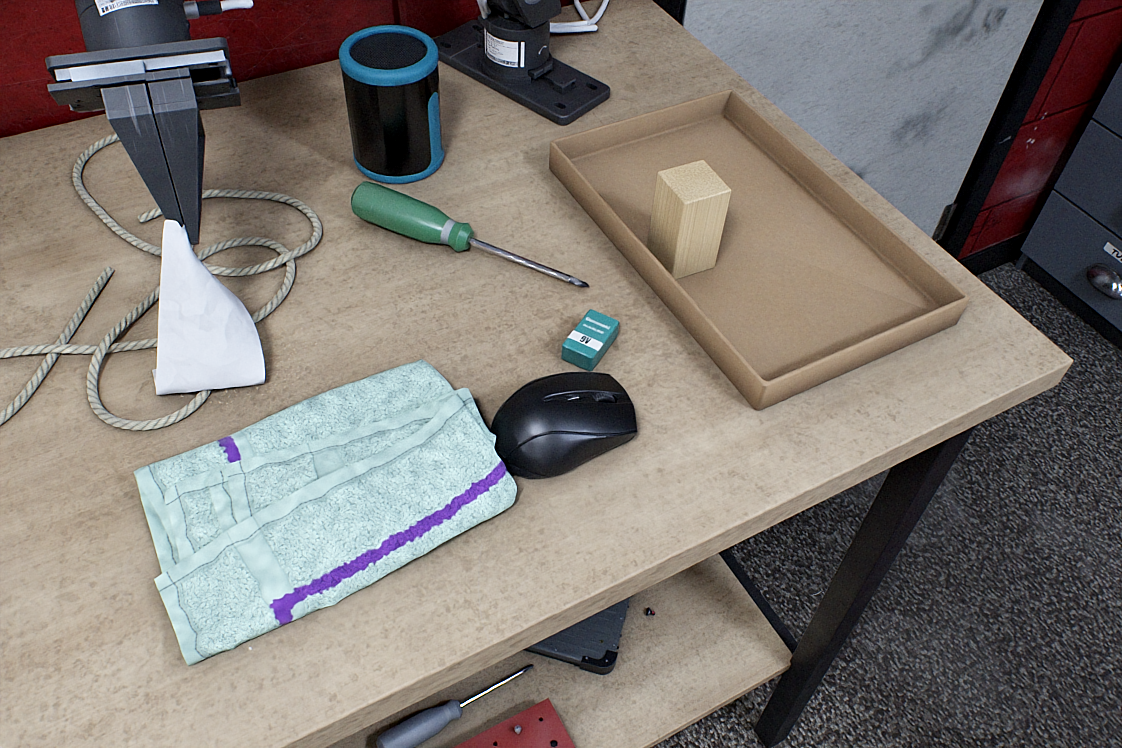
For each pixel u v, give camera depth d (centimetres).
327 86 92.8
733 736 138.9
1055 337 196.4
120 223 78.3
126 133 56.3
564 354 69.9
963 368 71.9
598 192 83.3
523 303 74.3
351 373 68.8
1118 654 150.2
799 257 78.8
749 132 89.9
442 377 65.9
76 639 54.7
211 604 55.4
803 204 83.5
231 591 55.5
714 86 96.0
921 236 81.9
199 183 62.7
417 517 58.3
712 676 119.7
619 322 73.5
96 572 57.5
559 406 62.8
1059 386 187.4
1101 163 181.0
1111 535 164.9
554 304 74.4
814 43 131.1
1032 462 174.7
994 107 165.4
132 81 55.9
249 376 66.3
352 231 79.0
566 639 120.1
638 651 121.4
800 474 64.7
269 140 86.7
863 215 79.9
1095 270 188.4
